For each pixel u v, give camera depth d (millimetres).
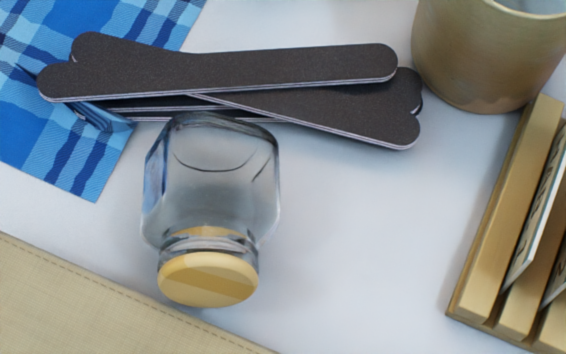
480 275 454
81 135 506
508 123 509
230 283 427
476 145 504
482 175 497
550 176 450
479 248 464
